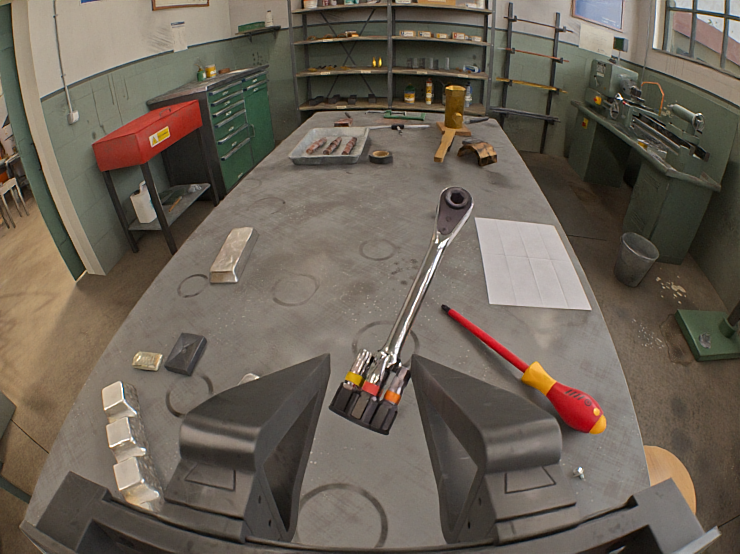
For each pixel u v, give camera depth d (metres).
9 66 0.853
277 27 2.915
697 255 1.978
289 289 0.508
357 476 0.301
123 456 0.275
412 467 0.307
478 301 0.482
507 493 0.059
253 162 3.021
